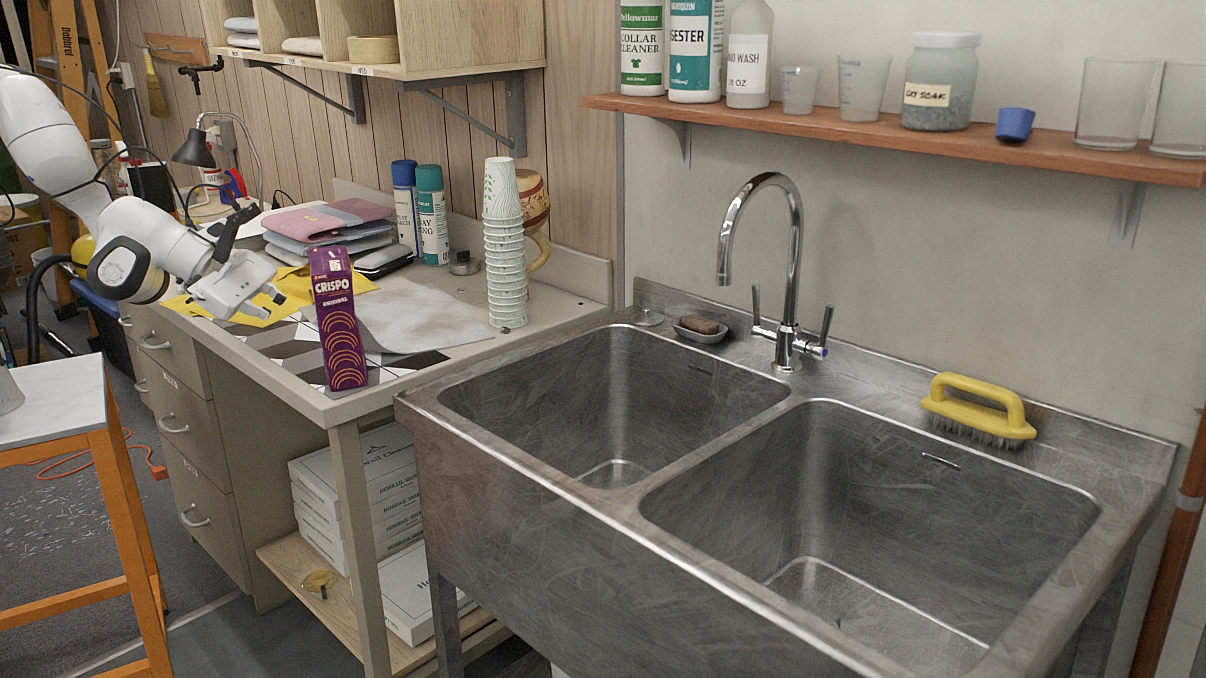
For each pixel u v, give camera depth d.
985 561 1.264
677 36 1.376
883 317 1.396
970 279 1.274
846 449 1.391
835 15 1.311
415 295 1.906
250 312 1.531
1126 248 1.112
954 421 1.292
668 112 1.378
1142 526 1.094
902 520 1.348
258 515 2.163
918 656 1.277
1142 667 1.156
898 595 1.388
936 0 1.198
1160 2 1.018
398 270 2.081
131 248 1.476
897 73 1.267
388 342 1.658
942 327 1.328
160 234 1.499
